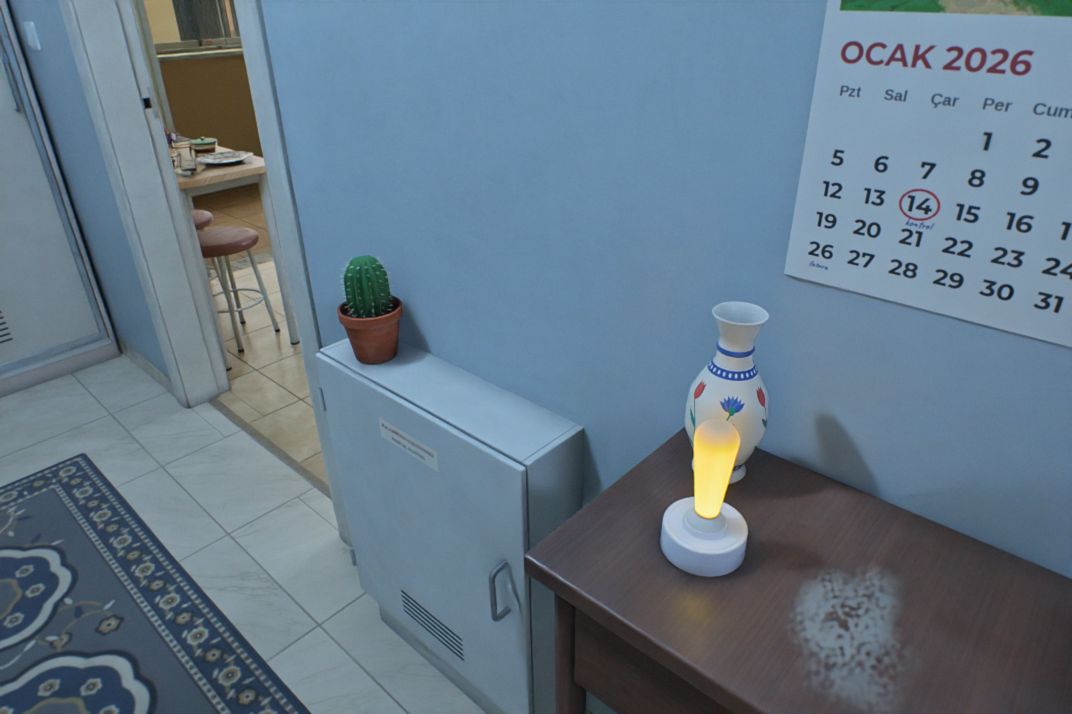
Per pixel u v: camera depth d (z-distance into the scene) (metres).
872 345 0.668
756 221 0.703
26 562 1.738
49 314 2.525
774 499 0.704
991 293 0.578
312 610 1.605
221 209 4.660
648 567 0.624
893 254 0.622
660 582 0.607
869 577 0.608
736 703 0.511
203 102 4.784
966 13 0.518
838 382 0.706
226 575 1.704
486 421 1.019
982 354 0.602
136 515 1.898
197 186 2.297
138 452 2.171
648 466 0.756
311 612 1.600
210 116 4.850
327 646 1.515
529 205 0.915
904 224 0.606
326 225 1.296
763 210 0.694
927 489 0.682
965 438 0.638
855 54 0.582
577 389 0.984
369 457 1.226
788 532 0.661
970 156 0.552
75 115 2.111
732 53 0.656
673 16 0.682
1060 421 0.578
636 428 0.932
